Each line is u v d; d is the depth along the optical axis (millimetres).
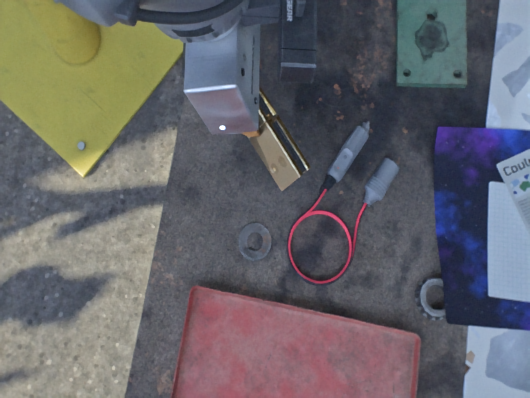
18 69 1723
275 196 791
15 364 1580
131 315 1603
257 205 789
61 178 1676
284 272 772
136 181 1675
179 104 1719
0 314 1605
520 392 745
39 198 1665
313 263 774
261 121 685
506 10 841
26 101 1705
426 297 766
